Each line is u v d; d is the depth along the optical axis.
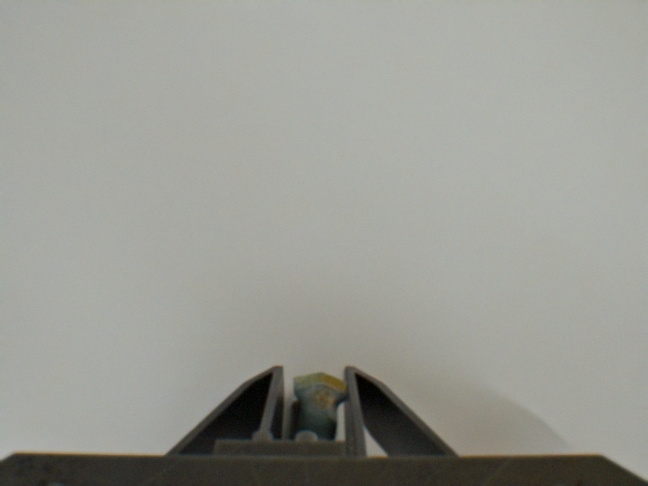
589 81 0.196
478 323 0.165
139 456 0.068
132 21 0.158
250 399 0.126
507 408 0.161
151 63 0.157
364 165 0.167
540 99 0.188
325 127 0.166
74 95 0.150
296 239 0.157
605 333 0.175
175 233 0.149
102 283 0.142
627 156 0.193
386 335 0.157
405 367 0.157
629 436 0.169
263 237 0.154
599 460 0.068
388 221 0.165
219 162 0.156
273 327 0.150
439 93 0.179
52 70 0.150
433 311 0.162
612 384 0.172
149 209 0.148
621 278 0.181
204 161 0.155
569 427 0.165
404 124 0.173
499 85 0.185
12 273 0.137
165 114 0.155
